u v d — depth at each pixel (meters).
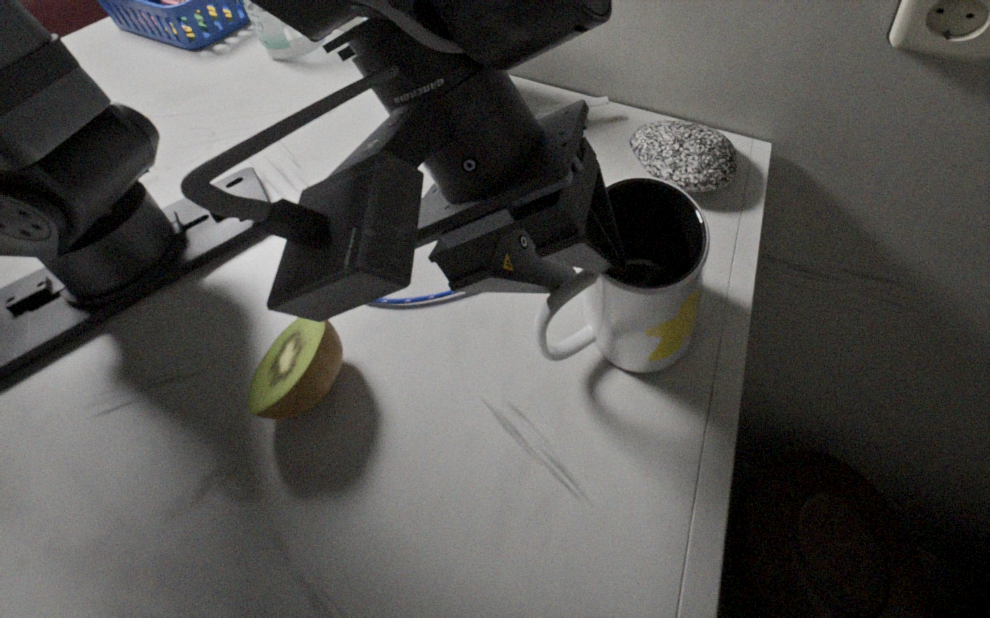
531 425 0.317
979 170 0.443
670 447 0.307
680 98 0.529
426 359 0.349
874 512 0.649
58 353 0.359
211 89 0.592
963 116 0.424
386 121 0.232
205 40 0.657
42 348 0.354
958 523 0.723
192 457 0.309
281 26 0.608
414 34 0.215
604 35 0.526
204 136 0.529
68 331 0.361
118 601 0.264
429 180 0.476
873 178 0.488
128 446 0.314
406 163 0.190
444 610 0.256
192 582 0.268
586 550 0.272
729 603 0.749
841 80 0.449
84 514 0.291
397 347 0.356
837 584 0.592
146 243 0.384
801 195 0.533
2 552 0.281
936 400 0.613
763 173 0.477
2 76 0.290
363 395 0.332
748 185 0.466
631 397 0.329
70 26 0.753
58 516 0.291
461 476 0.298
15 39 0.298
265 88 0.592
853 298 0.580
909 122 0.445
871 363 0.625
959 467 0.660
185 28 0.674
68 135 0.319
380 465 0.303
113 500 0.295
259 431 0.318
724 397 0.328
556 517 0.283
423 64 0.239
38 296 0.378
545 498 0.289
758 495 0.674
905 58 0.418
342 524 0.283
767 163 0.487
